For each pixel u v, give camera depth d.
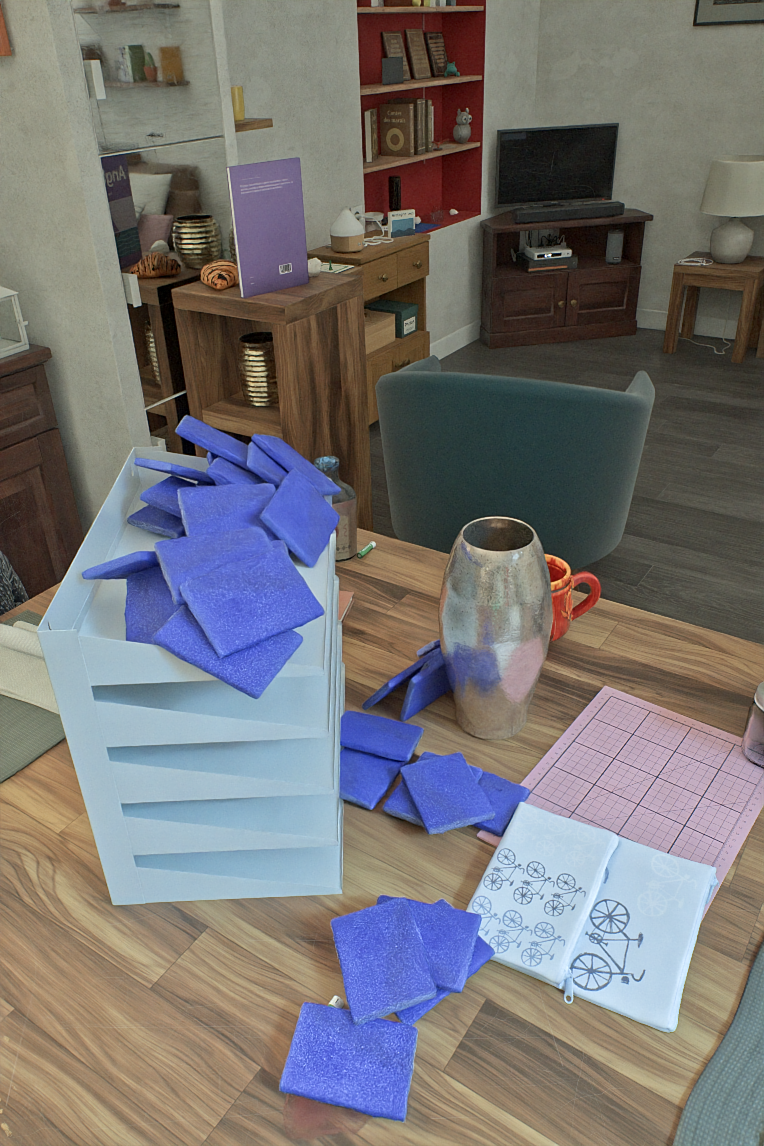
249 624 0.715
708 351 4.638
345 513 1.361
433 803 0.924
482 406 2.157
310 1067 0.704
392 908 0.806
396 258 3.609
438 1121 0.684
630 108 4.590
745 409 3.934
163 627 0.713
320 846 0.831
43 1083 0.720
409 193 4.495
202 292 2.163
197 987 0.787
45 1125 0.692
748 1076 0.703
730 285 4.326
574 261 4.697
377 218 4.055
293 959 0.807
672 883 0.845
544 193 4.667
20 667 1.192
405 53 4.173
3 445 2.182
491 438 2.199
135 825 0.812
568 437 2.191
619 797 0.958
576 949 0.796
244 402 2.369
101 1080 0.720
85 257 2.044
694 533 3.001
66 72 1.850
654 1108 0.687
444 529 2.414
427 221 4.502
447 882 0.873
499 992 0.772
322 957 0.807
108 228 2.032
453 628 0.964
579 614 1.221
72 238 2.039
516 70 4.589
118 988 0.789
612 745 1.027
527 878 0.854
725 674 1.135
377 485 3.409
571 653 1.184
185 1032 0.752
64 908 0.864
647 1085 0.702
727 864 0.877
